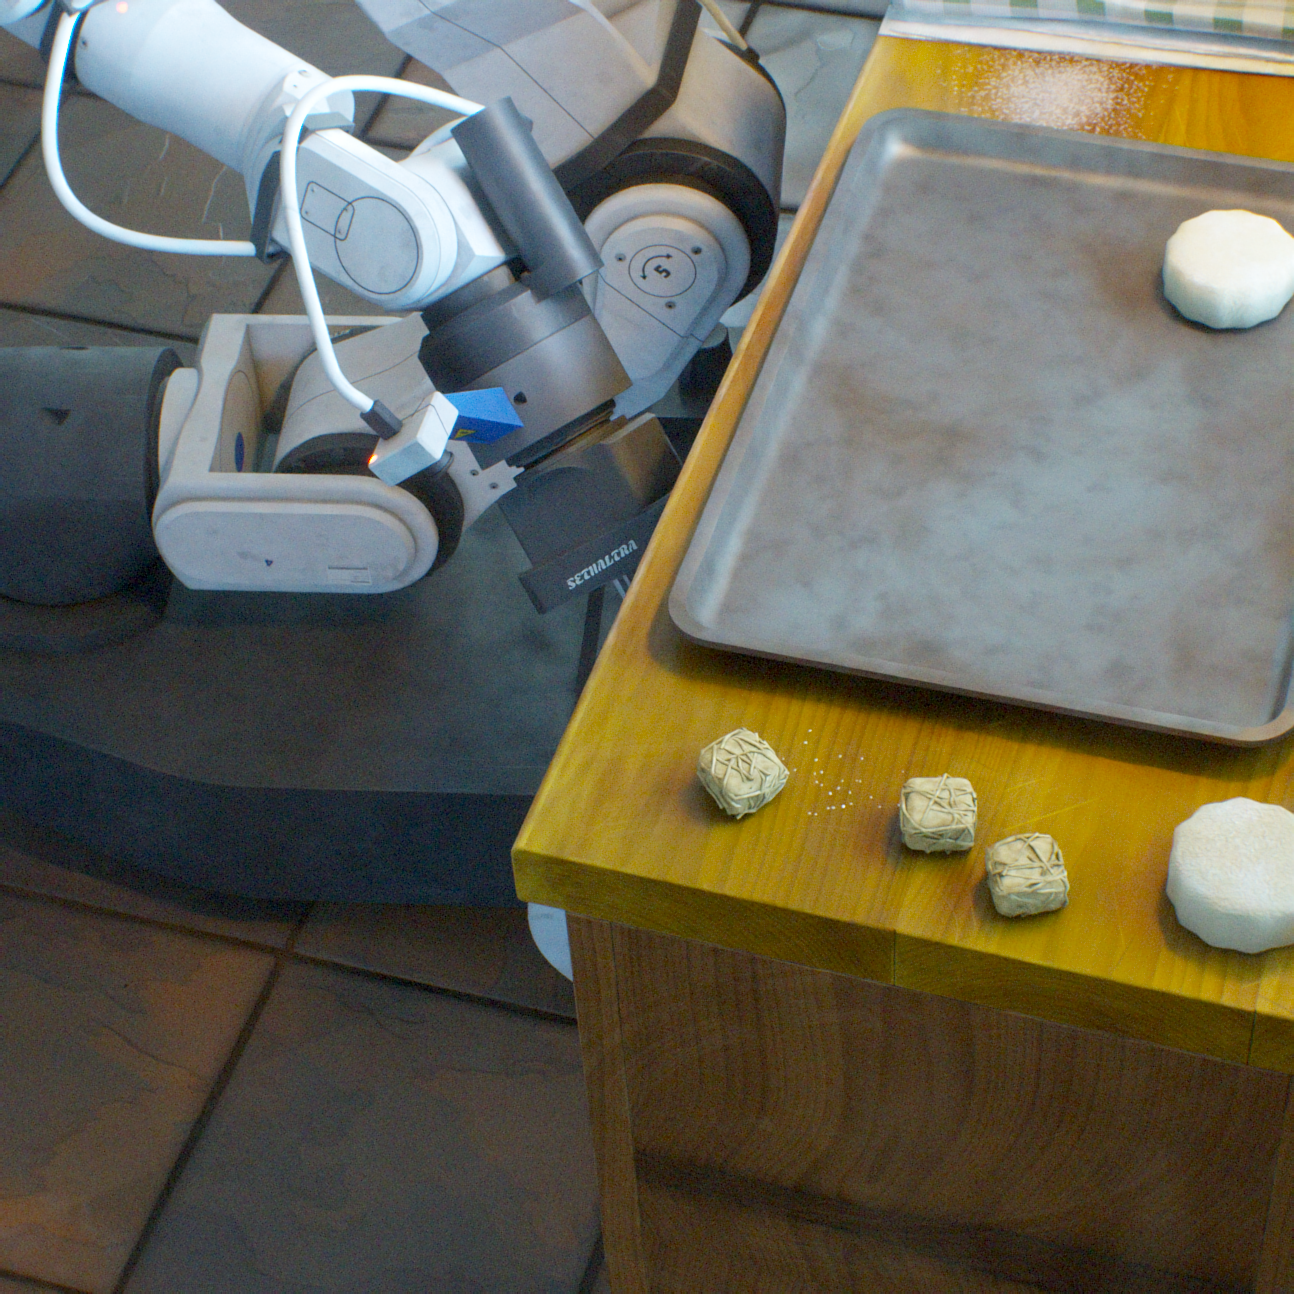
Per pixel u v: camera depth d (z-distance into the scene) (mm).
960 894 1185
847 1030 1231
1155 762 1225
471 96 1963
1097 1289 1310
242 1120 2220
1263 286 1375
